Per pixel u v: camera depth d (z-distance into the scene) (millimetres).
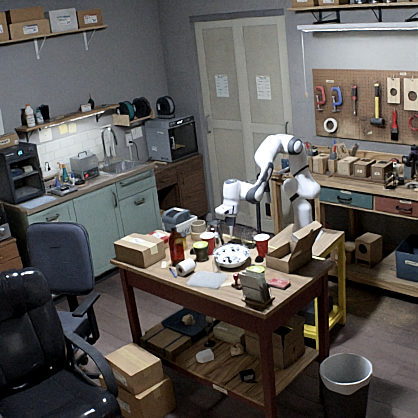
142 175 4834
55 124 4565
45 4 4512
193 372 3005
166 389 3057
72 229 3252
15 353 2556
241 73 5030
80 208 4457
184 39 5333
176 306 4283
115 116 5202
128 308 3232
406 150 4168
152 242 3045
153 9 5399
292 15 4454
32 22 4214
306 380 3266
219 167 5659
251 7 4695
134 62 5333
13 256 4161
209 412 3086
